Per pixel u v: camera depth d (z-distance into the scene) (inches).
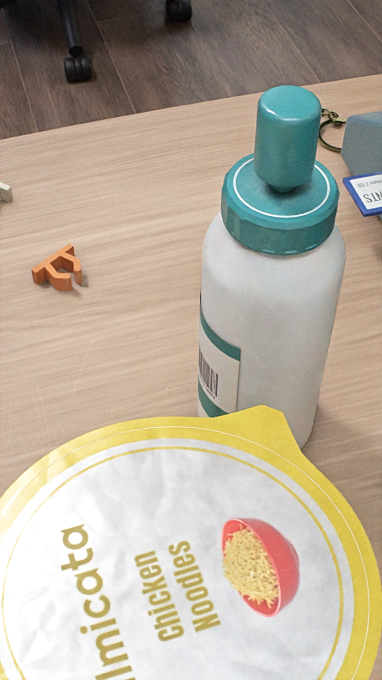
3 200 16.86
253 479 8.50
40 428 13.75
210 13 78.26
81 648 7.45
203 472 8.54
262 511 8.29
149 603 7.72
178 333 14.93
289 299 10.45
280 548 8.06
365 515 12.90
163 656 7.42
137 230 16.40
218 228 10.69
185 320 15.10
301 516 8.26
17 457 13.42
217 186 17.16
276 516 8.26
